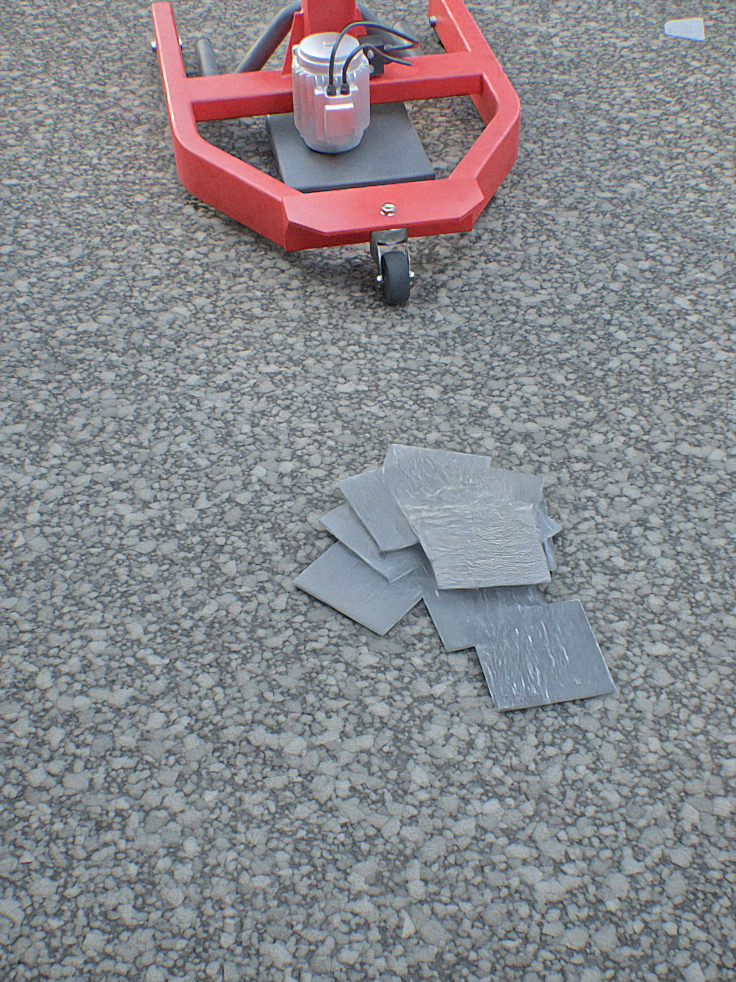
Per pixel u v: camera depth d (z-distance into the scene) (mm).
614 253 1688
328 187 1751
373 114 1882
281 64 2080
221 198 1713
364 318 1594
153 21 2027
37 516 1355
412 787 1114
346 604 1254
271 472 1398
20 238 1729
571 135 1911
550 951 1007
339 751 1141
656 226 1733
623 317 1591
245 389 1500
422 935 1017
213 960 1005
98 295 1634
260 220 1673
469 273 1660
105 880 1054
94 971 1000
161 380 1513
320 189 1750
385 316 1597
